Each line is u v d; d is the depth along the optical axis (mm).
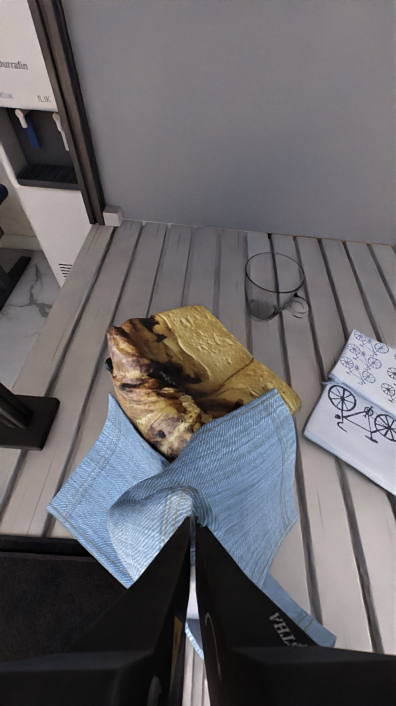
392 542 290
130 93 413
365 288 505
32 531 276
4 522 278
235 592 67
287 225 565
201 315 335
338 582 269
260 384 288
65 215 1062
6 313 1348
